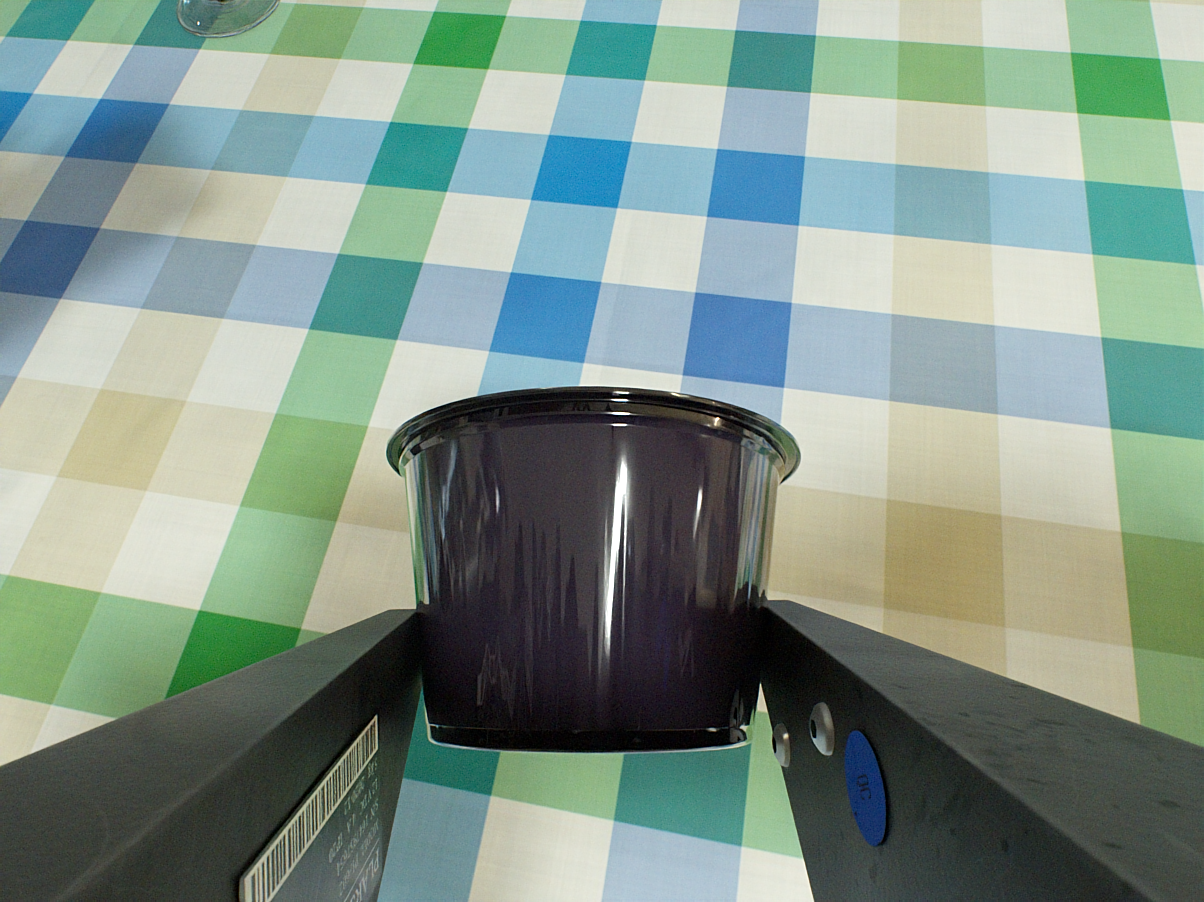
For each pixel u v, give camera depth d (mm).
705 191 338
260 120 375
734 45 375
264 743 61
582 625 92
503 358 309
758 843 231
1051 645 249
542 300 319
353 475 291
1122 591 255
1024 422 282
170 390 313
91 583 280
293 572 276
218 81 389
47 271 344
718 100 360
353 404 304
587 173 347
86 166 370
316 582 274
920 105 351
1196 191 321
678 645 95
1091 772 51
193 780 52
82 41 410
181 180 362
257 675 79
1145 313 298
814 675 89
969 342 298
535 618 93
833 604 259
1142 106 342
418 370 309
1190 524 263
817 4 384
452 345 313
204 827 51
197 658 266
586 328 312
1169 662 245
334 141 366
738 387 296
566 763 244
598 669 91
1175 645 247
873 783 70
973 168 334
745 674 103
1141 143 333
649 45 379
